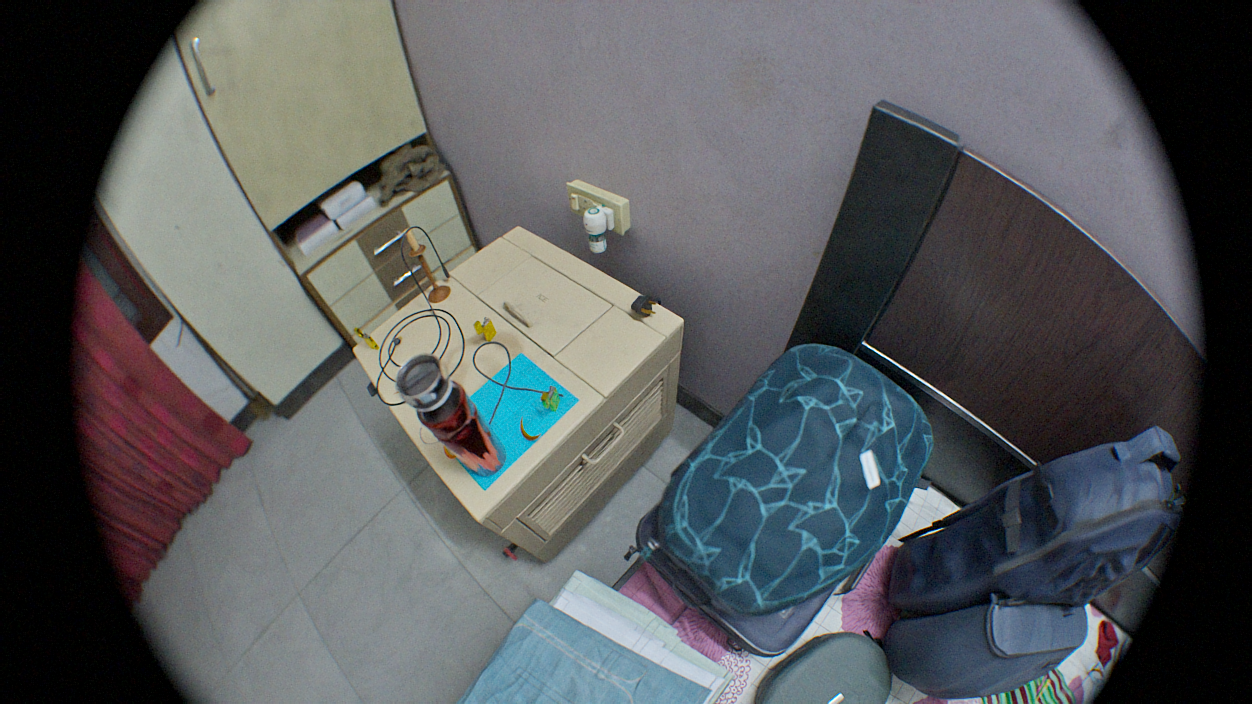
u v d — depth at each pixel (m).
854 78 0.380
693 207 0.735
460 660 0.839
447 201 1.359
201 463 0.989
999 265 0.344
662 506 0.456
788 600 0.362
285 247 1.095
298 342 1.209
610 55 0.591
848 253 0.482
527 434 0.640
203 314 0.813
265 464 1.160
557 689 0.408
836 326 0.567
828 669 0.411
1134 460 0.196
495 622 0.914
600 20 0.543
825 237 0.583
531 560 1.025
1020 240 0.308
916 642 0.362
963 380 0.460
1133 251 0.211
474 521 1.089
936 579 0.387
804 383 0.458
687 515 0.423
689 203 0.735
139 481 0.690
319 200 1.106
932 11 0.249
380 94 0.987
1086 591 0.230
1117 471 0.206
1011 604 0.282
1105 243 0.231
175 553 0.840
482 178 1.219
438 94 1.033
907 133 0.334
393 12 0.830
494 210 1.317
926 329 0.467
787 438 0.424
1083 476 0.242
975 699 0.356
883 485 0.390
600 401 0.687
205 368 0.989
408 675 0.791
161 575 0.751
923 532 0.497
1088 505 0.218
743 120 0.537
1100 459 0.236
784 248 0.656
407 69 1.003
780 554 0.369
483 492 0.590
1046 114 0.228
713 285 0.847
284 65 0.658
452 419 0.459
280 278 1.036
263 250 0.933
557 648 0.449
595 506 0.999
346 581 0.940
